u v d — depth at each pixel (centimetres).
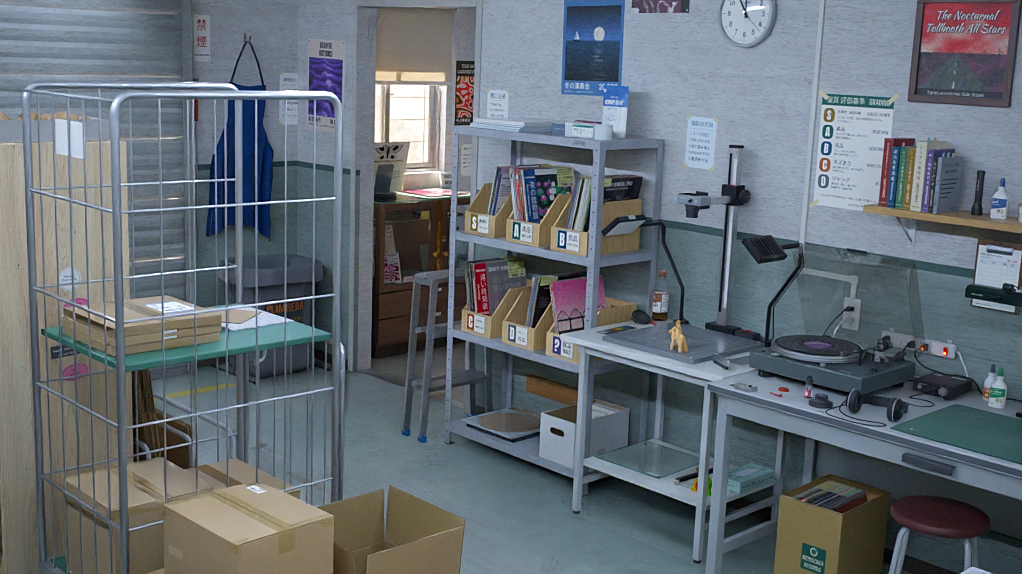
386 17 738.8
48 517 399.5
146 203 645.3
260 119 686.2
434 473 532.7
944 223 424.6
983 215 405.5
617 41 524.4
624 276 535.8
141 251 647.6
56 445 397.3
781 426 400.3
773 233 476.6
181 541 319.5
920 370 437.0
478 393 616.0
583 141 489.9
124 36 624.2
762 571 443.8
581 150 546.7
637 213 517.8
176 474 378.9
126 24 624.0
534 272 577.1
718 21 480.5
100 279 382.2
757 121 476.6
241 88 674.5
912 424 377.6
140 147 638.4
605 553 454.3
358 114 666.9
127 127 632.6
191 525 314.7
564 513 492.2
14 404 385.2
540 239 518.1
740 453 499.6
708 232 499.7
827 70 451.8
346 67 668.4
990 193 411.4
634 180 511.5
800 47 459.1
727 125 487.2
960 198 419.3
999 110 406.2
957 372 426.8
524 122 520.3
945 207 408.8
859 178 446.6
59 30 600.5
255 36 680.1
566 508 497.7
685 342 451.5
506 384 597.5
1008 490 346.0
